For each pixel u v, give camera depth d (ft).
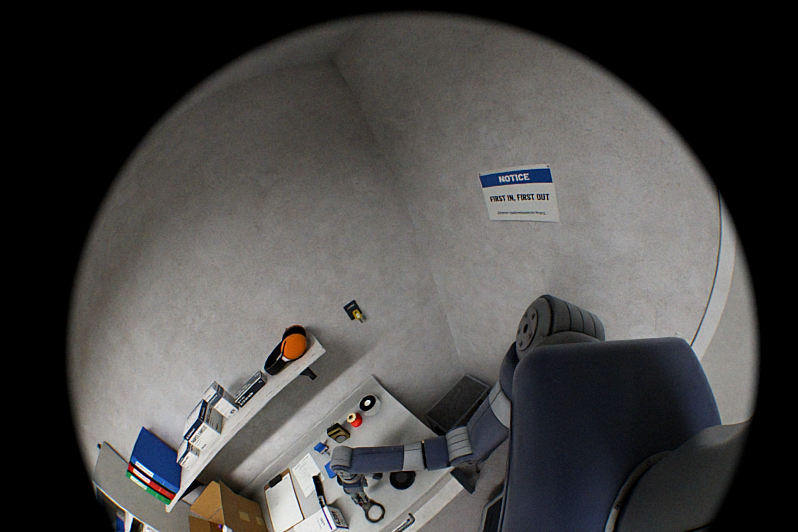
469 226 2.274
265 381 2.003
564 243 1.530
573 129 0.620
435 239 2.875
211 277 1.578
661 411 0.197
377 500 2.141
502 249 2.172
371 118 1.657
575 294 1.790
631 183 0.601
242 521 1.733
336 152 1.800
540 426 0.325
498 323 3.129
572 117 0.524
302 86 0.858
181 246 1.164
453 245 2.710
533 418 0.348
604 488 0.188
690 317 0.686
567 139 0.741
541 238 1.694
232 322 1.929
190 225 1.140
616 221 0.955
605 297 1.499
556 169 1.048
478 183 1.727
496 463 4.453
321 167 1.810
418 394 4.503
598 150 0.618
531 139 0.965
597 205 1.006
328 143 1.669
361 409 3.129
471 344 4.145
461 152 1.528
